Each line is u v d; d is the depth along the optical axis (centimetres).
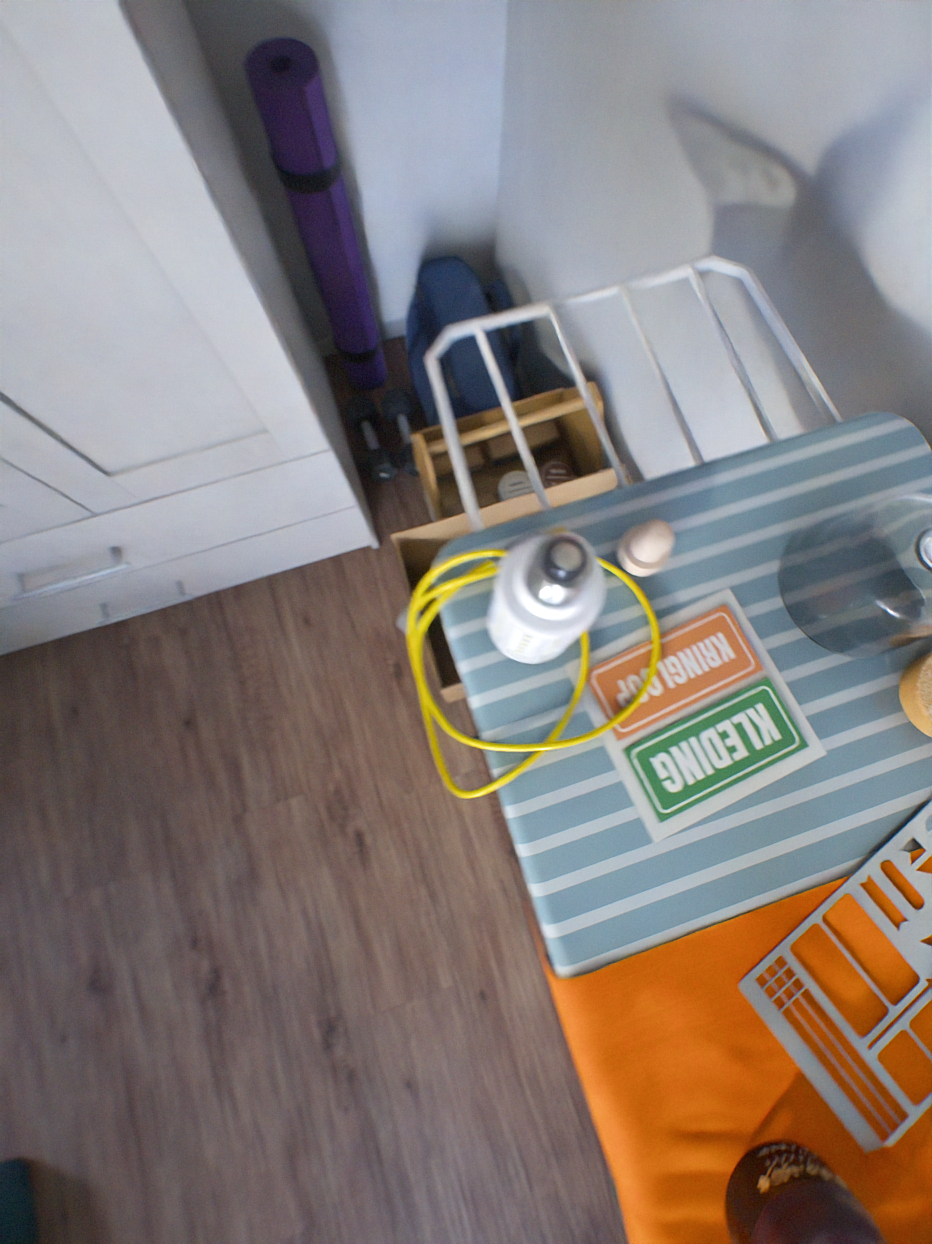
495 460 96.1
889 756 27.7
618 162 64.1
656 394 71.9
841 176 38.7
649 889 26.2
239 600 117.4
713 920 25.9
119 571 89.9
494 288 103.2
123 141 35.4
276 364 57.8
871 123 35.7
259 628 116.1
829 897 26.0
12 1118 96.5
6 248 39.8
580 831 26.7
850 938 25.7
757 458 31.2
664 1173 23.5
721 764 27.3
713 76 46.9
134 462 66.5
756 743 27.6
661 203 58.9
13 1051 98.7
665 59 51.7
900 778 27.5
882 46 33.7
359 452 125.3
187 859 106.1
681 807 26.9
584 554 18.5
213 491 76.5
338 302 102.3
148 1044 99.3
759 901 26.1
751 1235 21.1
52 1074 98.1
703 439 64.8
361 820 108.2
